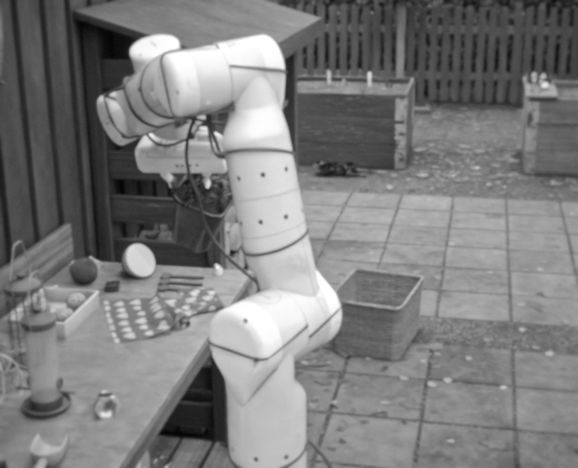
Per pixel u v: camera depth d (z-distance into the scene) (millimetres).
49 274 2808
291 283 1462
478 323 4529
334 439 3539
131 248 2796
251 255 1453
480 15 9380
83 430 1978
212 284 2762
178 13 3345
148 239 3190
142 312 2564
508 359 4163
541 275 5130
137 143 3394
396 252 5510
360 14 10271
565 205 6363
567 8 9203
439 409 3747
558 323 4525
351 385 3946
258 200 1427
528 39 9357
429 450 3457
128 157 3097
